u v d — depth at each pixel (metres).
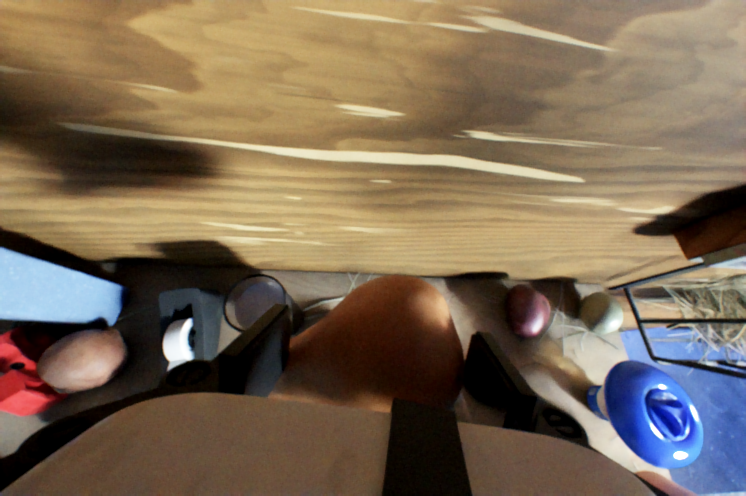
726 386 1.343
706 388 1.325
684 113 0.155
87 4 0.109
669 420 0.312
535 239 0.320
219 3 0.108
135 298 0.386
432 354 0.090
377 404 0.087
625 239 0.318
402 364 0.086
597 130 0.167
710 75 0.135
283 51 0.125
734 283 0.477
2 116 0.160
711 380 1.346
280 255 0.374
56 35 0.120
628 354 1.347
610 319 0.409
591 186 0.221
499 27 0.116
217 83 0.140
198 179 0.216
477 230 0.298
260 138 0.175
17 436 0.308
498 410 0.083
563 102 0.149
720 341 0.477
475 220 0.277
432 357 0.090
